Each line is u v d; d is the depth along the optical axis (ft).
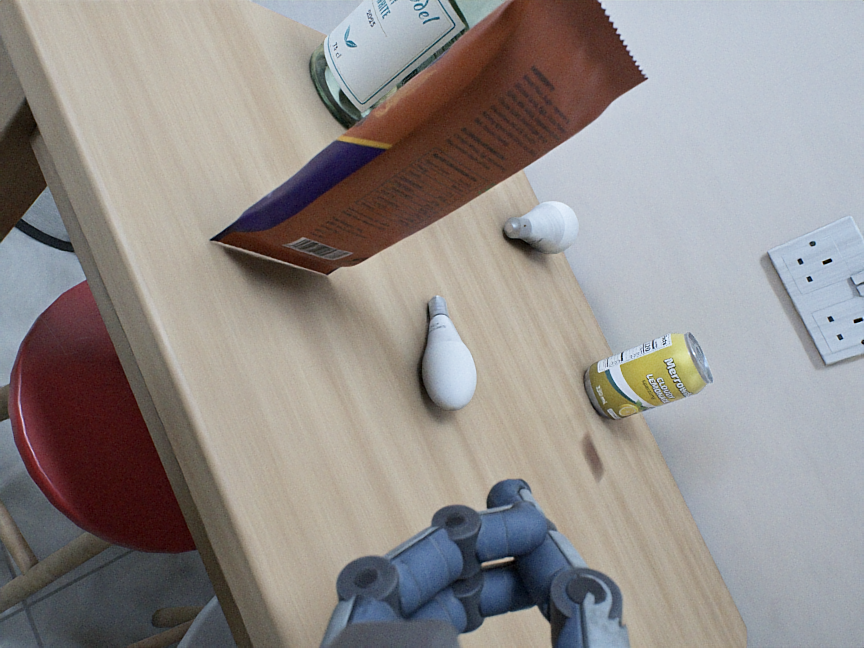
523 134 0.736
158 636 2.244
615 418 1.935
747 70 2.089
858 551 2.147
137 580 2.851
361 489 0.933
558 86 0.688
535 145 0.765
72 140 0.789
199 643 1.580
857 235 1.979
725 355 2.268
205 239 0.889
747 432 2.272
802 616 2.276
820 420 2.143
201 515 0.773
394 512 0.972
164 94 0.948
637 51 2.259
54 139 0.809
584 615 0.496
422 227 0.905
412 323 1.261
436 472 1.110
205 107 1.015
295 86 1.281
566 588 0.527
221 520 0.753
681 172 2.247
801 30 1.994
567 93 0.706
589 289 2.496
